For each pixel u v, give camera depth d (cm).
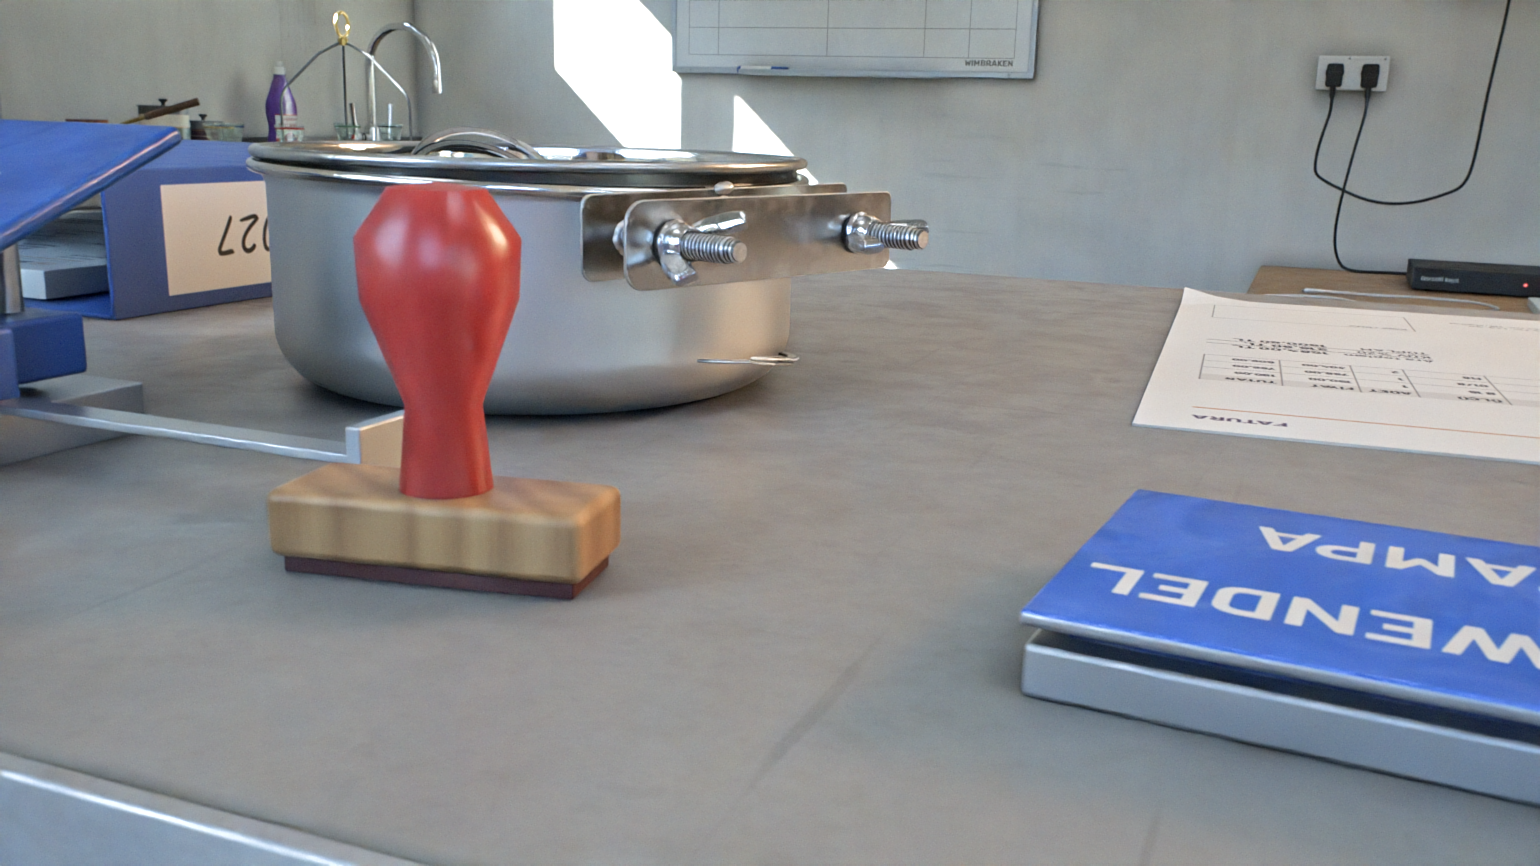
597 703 18.0
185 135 276.4
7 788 15.6
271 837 14.3
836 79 323.7
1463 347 50.7
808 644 20.3
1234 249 298.6
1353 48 281.6
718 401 37.4
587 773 16.1
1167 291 66.2
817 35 321.6
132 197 47.9
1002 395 39.4
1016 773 16.4
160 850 14.8
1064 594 19.1
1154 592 19.3
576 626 20.7
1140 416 36.8
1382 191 285.3
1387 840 15.1
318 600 21.5
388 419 25.4
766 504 27.6
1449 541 22.1
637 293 33.5
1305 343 50.5
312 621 20.6
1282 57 286.9
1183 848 14.8
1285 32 285.7
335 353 34.1
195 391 36.6
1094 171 306.1
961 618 21.5
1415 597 19.4
